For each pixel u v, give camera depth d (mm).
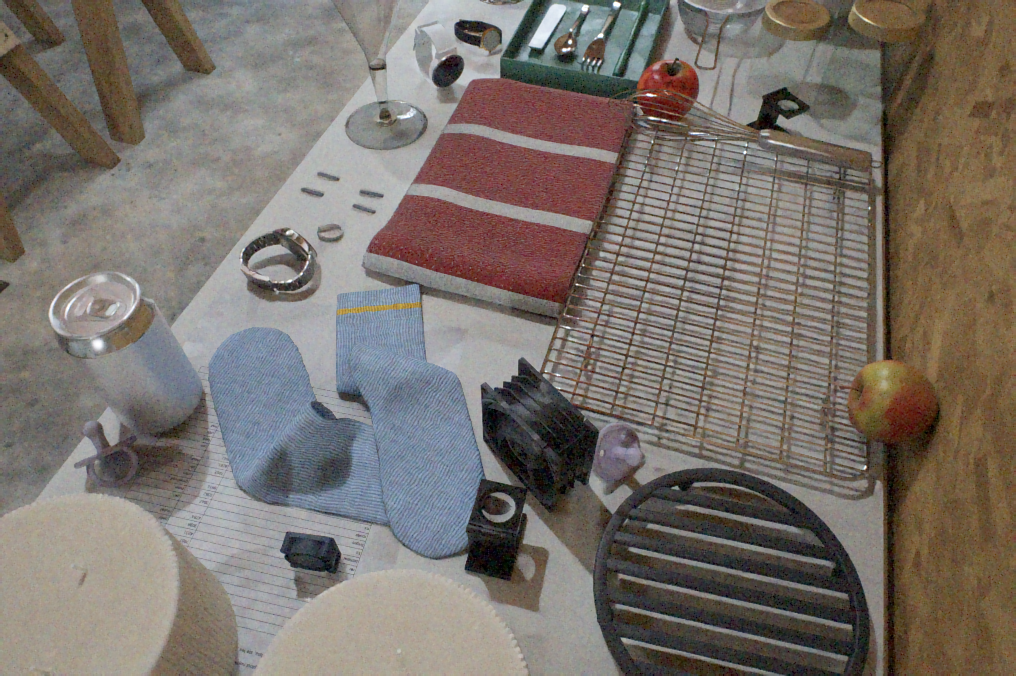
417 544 498
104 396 511
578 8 960
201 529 508
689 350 609
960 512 439
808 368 598
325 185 739
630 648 460
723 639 463
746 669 452
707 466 541
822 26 757
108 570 390
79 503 413
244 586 483
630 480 533
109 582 386
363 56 2244
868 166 715
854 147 784
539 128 769
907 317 617
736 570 492
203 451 546
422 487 521
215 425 561
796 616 473
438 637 369
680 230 675
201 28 2346
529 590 482
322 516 514
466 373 593
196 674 401
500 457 542
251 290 649
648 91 774
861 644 445
